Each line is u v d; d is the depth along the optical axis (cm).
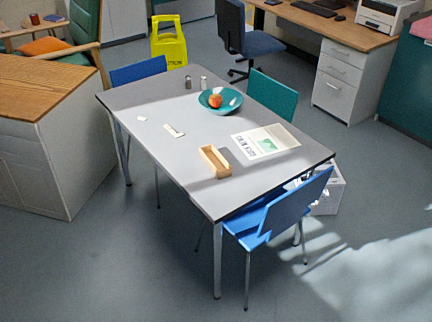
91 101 238.5
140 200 257.4
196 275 213.5
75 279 210.9
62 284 208.5
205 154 174.3
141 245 228.9
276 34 446.0
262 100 236.8
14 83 221.8
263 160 178.3
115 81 236.4
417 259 223.1
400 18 285.4
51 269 215.7
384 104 317.3
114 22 431.1
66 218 240.3
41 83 222.0
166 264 218.8
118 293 204.6
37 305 199.0
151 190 264.8
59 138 215.0
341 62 302.2
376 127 325.8
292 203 162.1
